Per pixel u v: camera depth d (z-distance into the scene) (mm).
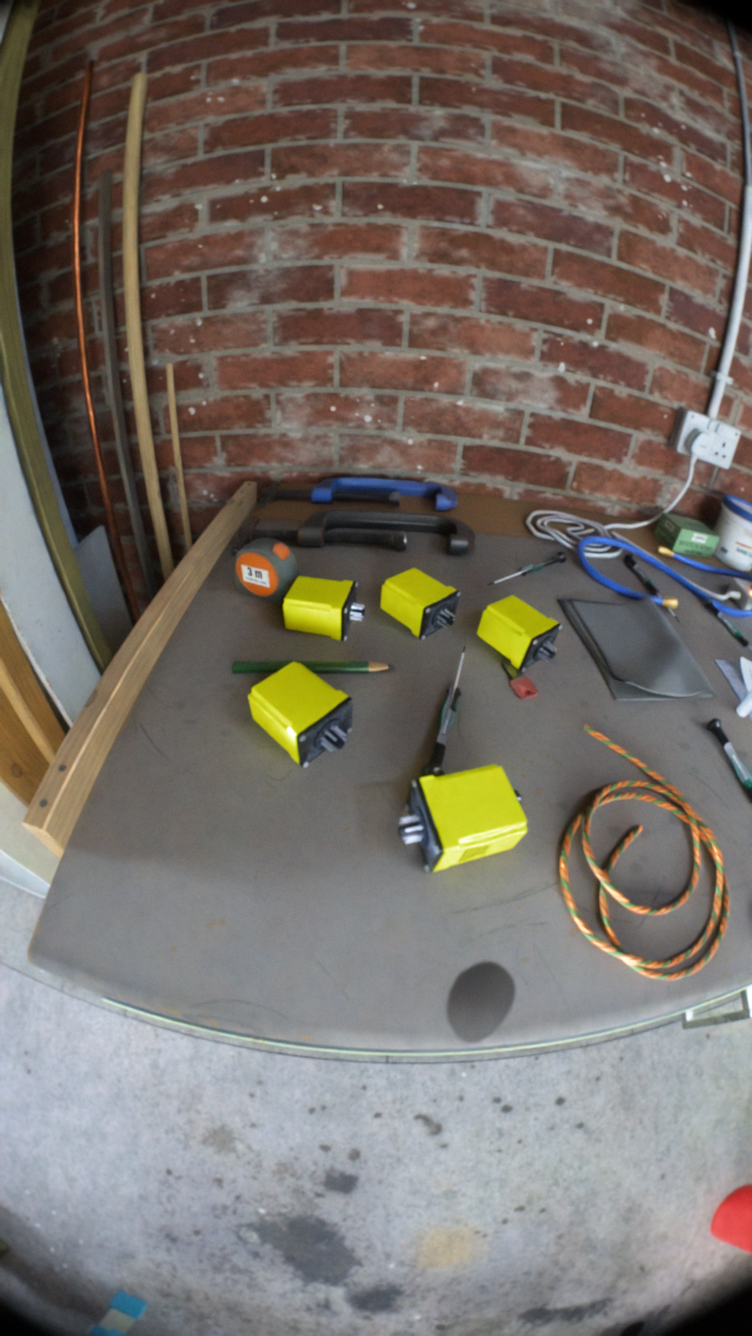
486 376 592
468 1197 437
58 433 684
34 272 439
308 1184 483
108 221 389
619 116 199
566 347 532
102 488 684
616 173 288
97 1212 306
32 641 533
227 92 242
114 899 227
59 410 648
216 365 606
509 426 647
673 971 183
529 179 338
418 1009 189
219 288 510
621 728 340
